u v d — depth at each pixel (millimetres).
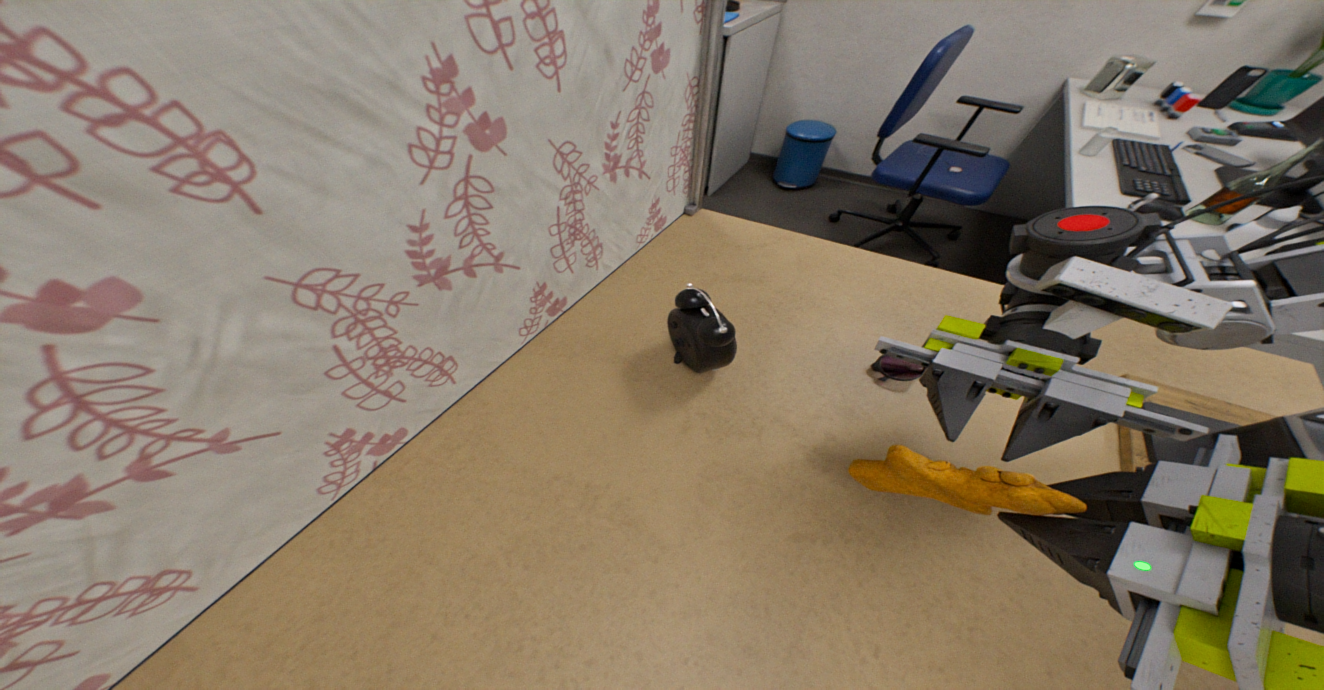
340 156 277
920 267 720
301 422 357
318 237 292
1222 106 1496
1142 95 1595
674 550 416
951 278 702
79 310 215
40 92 174
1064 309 311
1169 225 312
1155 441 478
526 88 369
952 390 319
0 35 161
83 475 252
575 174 485
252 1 209
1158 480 228
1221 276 309
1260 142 1329
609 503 445
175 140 212
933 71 1380
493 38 321
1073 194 1091
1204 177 1166
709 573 403
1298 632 380
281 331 304
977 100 1695
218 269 254
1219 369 582
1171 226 312
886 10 1778
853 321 631
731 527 431
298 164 260
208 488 320
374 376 396
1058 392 295
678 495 452
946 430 313
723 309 643
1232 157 1231
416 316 400
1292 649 162
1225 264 316
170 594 339
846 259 731
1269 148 1300
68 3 169
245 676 346
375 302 355
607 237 621
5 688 277
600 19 397
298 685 343
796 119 2309
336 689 342
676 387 545
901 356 358
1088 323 303
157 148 209
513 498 447
